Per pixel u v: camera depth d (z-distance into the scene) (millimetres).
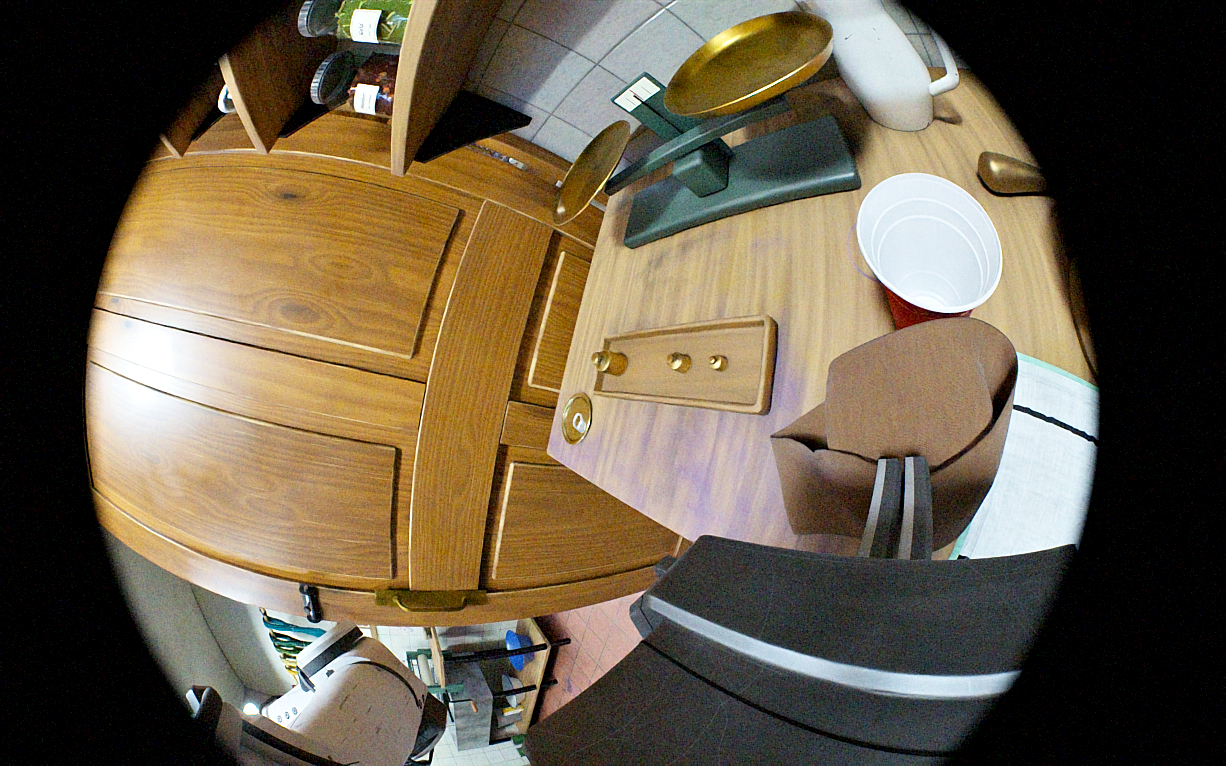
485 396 545
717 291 287
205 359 217
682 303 327
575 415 471
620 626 1357
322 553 385
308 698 86
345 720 53
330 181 304
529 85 305
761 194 224
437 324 487
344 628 144
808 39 61
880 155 122
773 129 222
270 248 270
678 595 52
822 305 192
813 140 165
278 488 334
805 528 169
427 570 510
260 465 310
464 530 550
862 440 92
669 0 114
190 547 169
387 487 461
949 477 52
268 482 321
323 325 364
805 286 206
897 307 97
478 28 149
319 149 261
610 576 803
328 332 372
